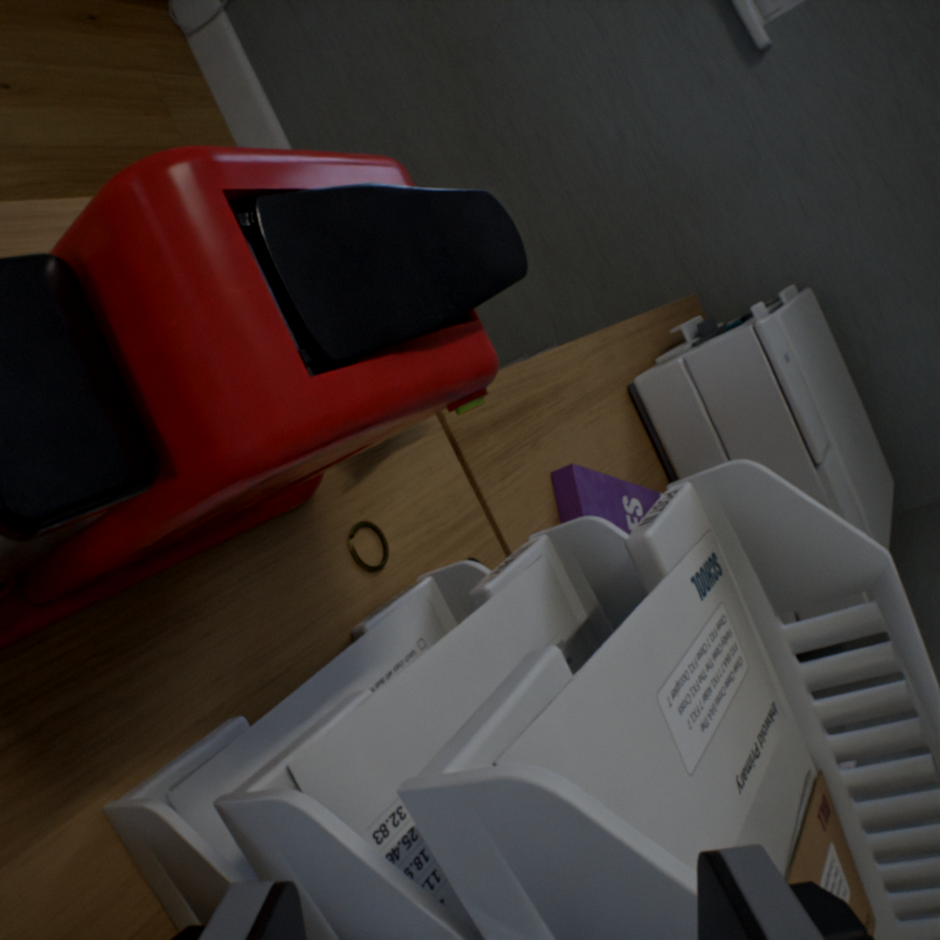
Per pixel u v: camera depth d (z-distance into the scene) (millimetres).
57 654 316
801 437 799
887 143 1060
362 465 508
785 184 1153
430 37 1354
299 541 446
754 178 1173
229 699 376
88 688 322
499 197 1394
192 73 1586
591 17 1208
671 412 859
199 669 369
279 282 217
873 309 1148
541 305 1422
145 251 201
